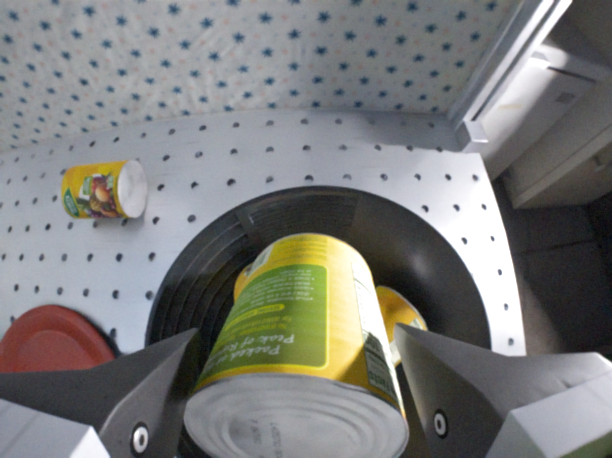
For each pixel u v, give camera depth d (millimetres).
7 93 282
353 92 399
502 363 53
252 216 297
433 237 288
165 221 360
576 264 1160
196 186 393
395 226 303
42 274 323
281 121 422
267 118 424
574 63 496
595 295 1096
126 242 347
